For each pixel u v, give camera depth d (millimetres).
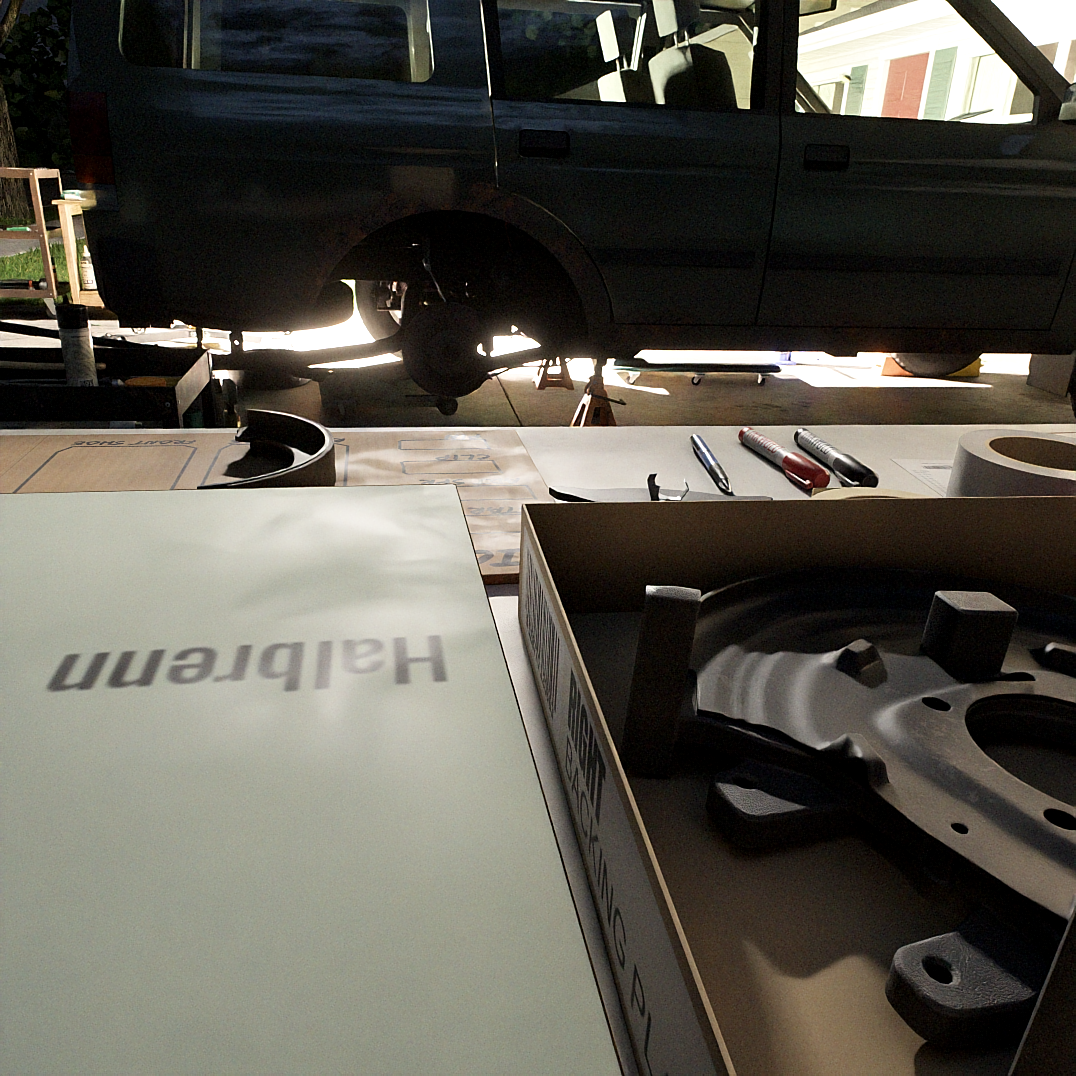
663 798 326
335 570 195
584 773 290
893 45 9677
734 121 2655
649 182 2650
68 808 121
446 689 153
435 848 117
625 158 2616
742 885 287
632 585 459
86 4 2353
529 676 403
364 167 2508
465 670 159
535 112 2555
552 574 450
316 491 241
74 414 1857
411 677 156
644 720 327
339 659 160
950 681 366
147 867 112
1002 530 479
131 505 226
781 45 2646
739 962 259
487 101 2531
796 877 292
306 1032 91
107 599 178
